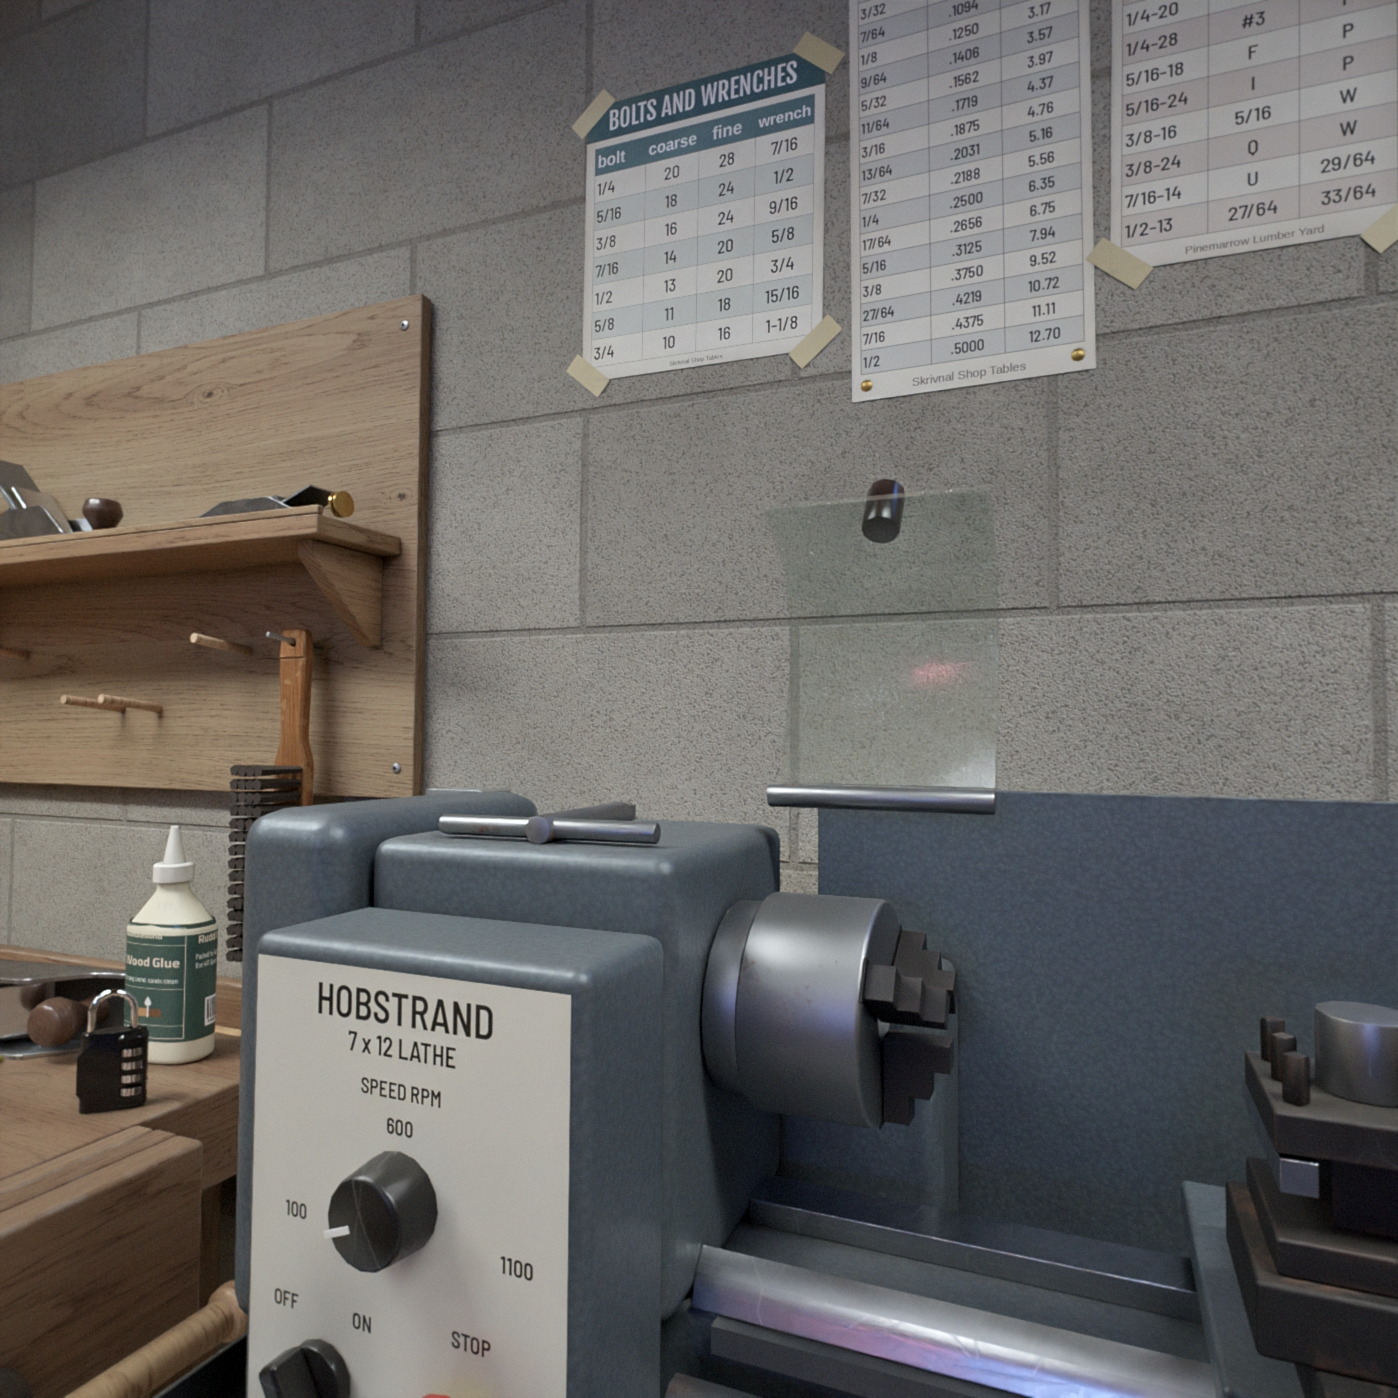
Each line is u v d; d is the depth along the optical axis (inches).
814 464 30.53
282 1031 11.77
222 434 40.03
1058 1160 16.72
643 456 32.97
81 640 43.05
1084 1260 13.12
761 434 31.28
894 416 29.57
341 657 37.03
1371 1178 8.91
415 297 36.26
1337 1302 8.45
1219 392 26.07
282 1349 11.59
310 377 38.21
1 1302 19.31
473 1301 10.54
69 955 42.94
